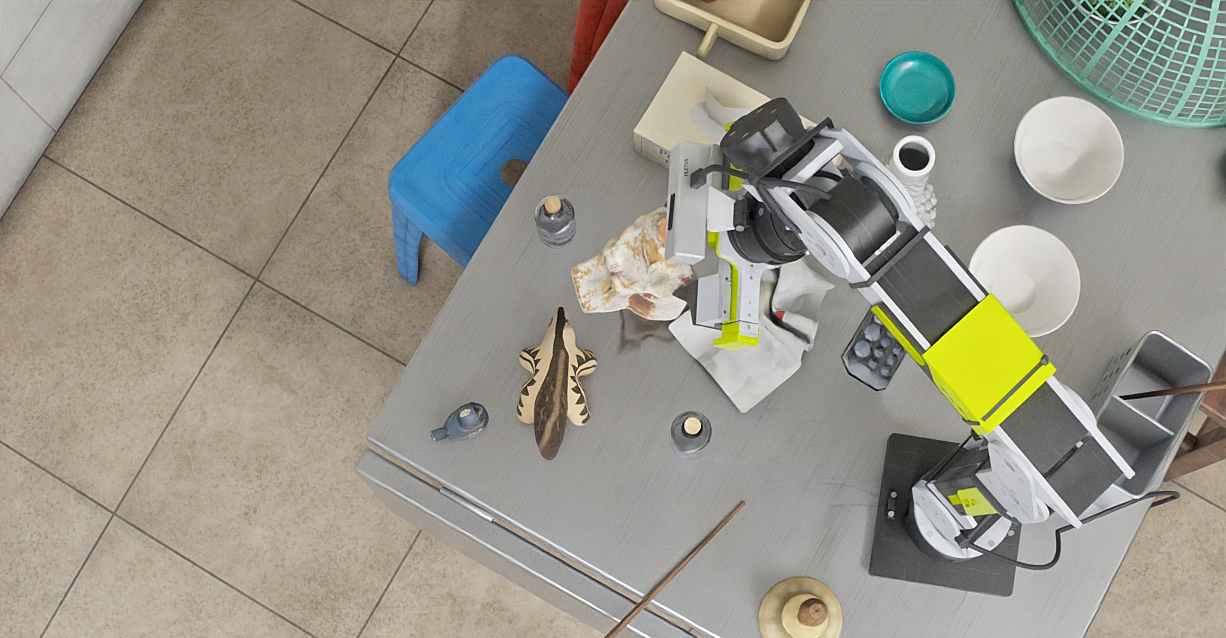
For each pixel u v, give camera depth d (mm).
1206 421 2297
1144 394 1635
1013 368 1215
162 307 2493
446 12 2588
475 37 2578
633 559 1666
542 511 1676
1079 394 1696
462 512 1709
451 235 2047
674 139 1688
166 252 2511
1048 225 1734
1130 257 1726
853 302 1719
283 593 2403
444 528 1771
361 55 2574
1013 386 1213
